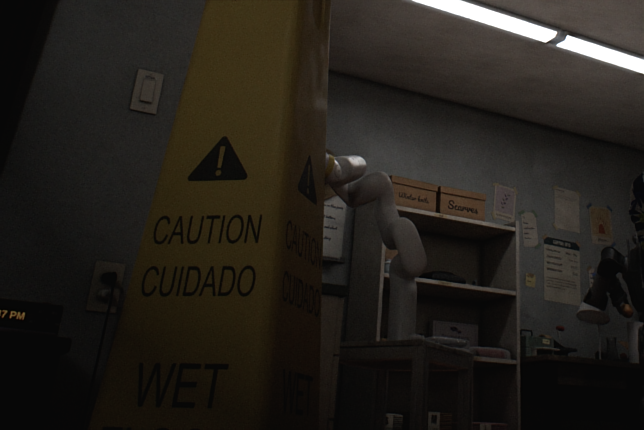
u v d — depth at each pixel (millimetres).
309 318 824
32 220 2002
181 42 2373
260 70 864
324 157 926
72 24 2230
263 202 789
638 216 3312
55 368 1553
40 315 1673
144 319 751
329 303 2338
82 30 2238
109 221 2091
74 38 2219
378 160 5123
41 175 2050
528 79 5223
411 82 5319
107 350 1980
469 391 2853
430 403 4659
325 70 963
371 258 4540
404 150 5248
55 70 2162
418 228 4985
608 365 4686
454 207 4870
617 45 4760
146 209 2149
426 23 4586
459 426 2809
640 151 6352
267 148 817
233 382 709
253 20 898
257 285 749
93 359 1958
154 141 2226
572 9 4395
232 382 709
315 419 809
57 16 2218
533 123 5895
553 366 4566
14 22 2073
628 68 5034
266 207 786
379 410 2946
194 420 698
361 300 4507
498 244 5087
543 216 5627
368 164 5075
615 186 6078
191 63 886
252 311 738
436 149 5378
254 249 767
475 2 4332
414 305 2893
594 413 5245
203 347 729
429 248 5031
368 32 4705
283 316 758
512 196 5552
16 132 2057
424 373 2586
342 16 4541
